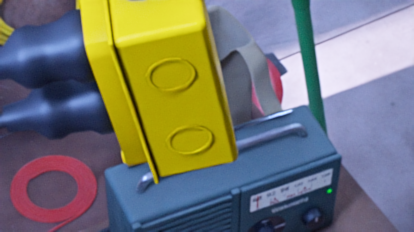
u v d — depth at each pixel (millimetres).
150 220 1563
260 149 1633
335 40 3253
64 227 1866
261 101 1850
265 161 1619
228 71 1841
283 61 3201
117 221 1631
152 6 535
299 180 1623
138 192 1582
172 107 561
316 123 1665
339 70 3180
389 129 3047
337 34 3267
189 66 541
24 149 1968
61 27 562
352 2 3349
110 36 526
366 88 3138
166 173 598
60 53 557
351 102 3106
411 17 3311
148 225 1556
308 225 1686
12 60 560
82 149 1968
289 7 3336
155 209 1567
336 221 1752
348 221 1752
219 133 580
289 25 3290
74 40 554
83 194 1903
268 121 1666
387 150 3002
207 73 547
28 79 563
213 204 1581
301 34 1676
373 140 3023
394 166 2969
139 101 555
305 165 1616
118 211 1602
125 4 539
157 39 526
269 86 1849
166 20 528
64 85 594
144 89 549
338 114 3079
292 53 3220
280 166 1614
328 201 1693
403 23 3296
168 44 529
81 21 560
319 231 1740
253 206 1622
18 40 562
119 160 1953
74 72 562
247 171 1608
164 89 550
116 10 537
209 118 571
